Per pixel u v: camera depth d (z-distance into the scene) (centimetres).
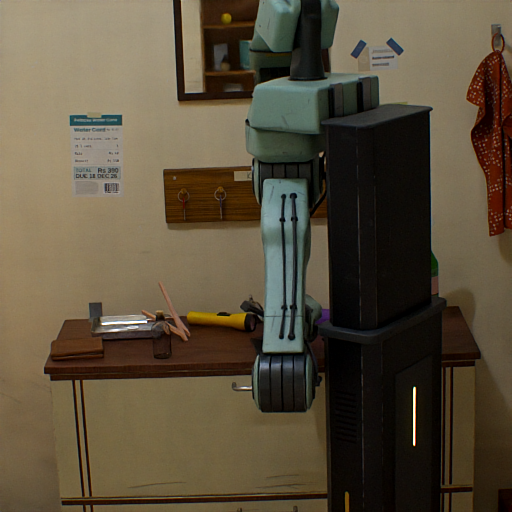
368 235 234.2
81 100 315.3
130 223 322.1
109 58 313.0
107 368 292.7
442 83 314.0
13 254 323.9
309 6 241.5
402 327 241.7
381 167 233.4
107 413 295.7
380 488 243.4
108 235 322.8
